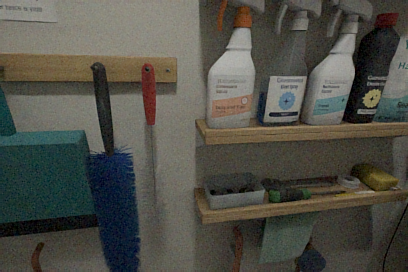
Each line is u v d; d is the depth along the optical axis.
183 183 0.551
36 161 0.373
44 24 0.375
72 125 0.447
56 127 0.442
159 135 0.490
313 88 0.450
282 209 0.492
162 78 0.430
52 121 0.437
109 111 0.386
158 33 0.413
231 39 0.390
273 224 0.541
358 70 0.468
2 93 0.355
